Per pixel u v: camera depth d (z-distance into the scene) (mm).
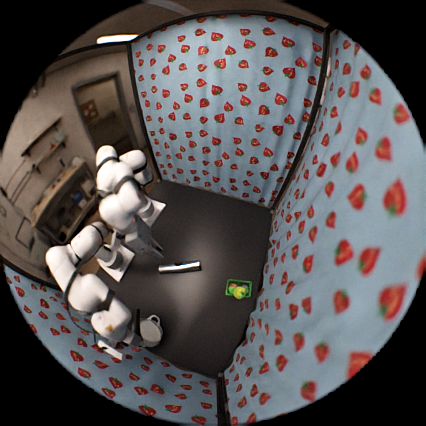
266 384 90
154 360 287
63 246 206
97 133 2476
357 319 59
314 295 182
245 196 858
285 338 180
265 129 493
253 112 450
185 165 834
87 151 1468
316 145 350
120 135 3313
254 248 688
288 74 261
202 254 672
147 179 602
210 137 628
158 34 185
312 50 127
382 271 55
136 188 319
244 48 231
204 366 308
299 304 218
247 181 758
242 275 603
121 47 630
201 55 291
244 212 831
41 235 751
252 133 530
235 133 562
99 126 2426
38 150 544
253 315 440
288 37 124
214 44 237
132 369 156
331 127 247
